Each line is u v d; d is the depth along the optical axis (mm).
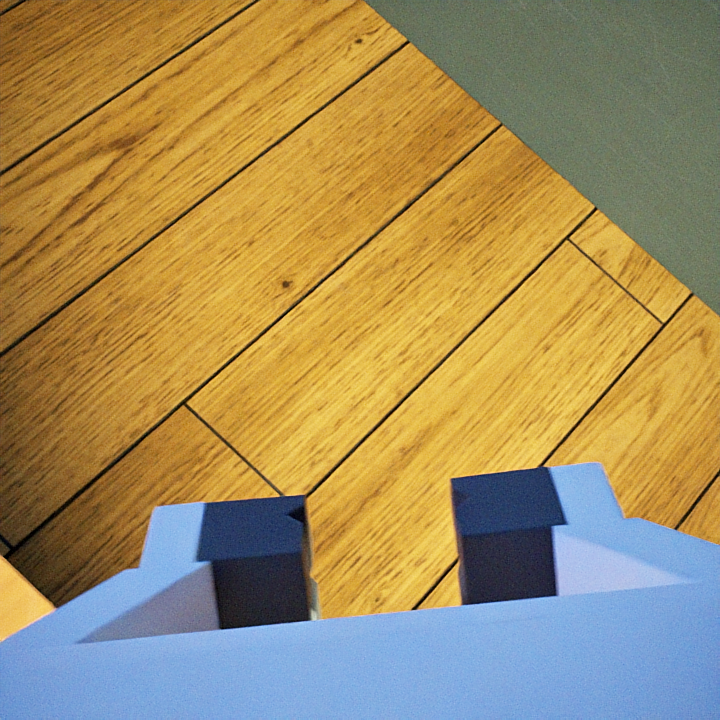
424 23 1592
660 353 1527
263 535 162
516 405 1437
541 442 1426
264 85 1521
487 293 1490
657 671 111
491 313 1481
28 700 116
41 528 1223
